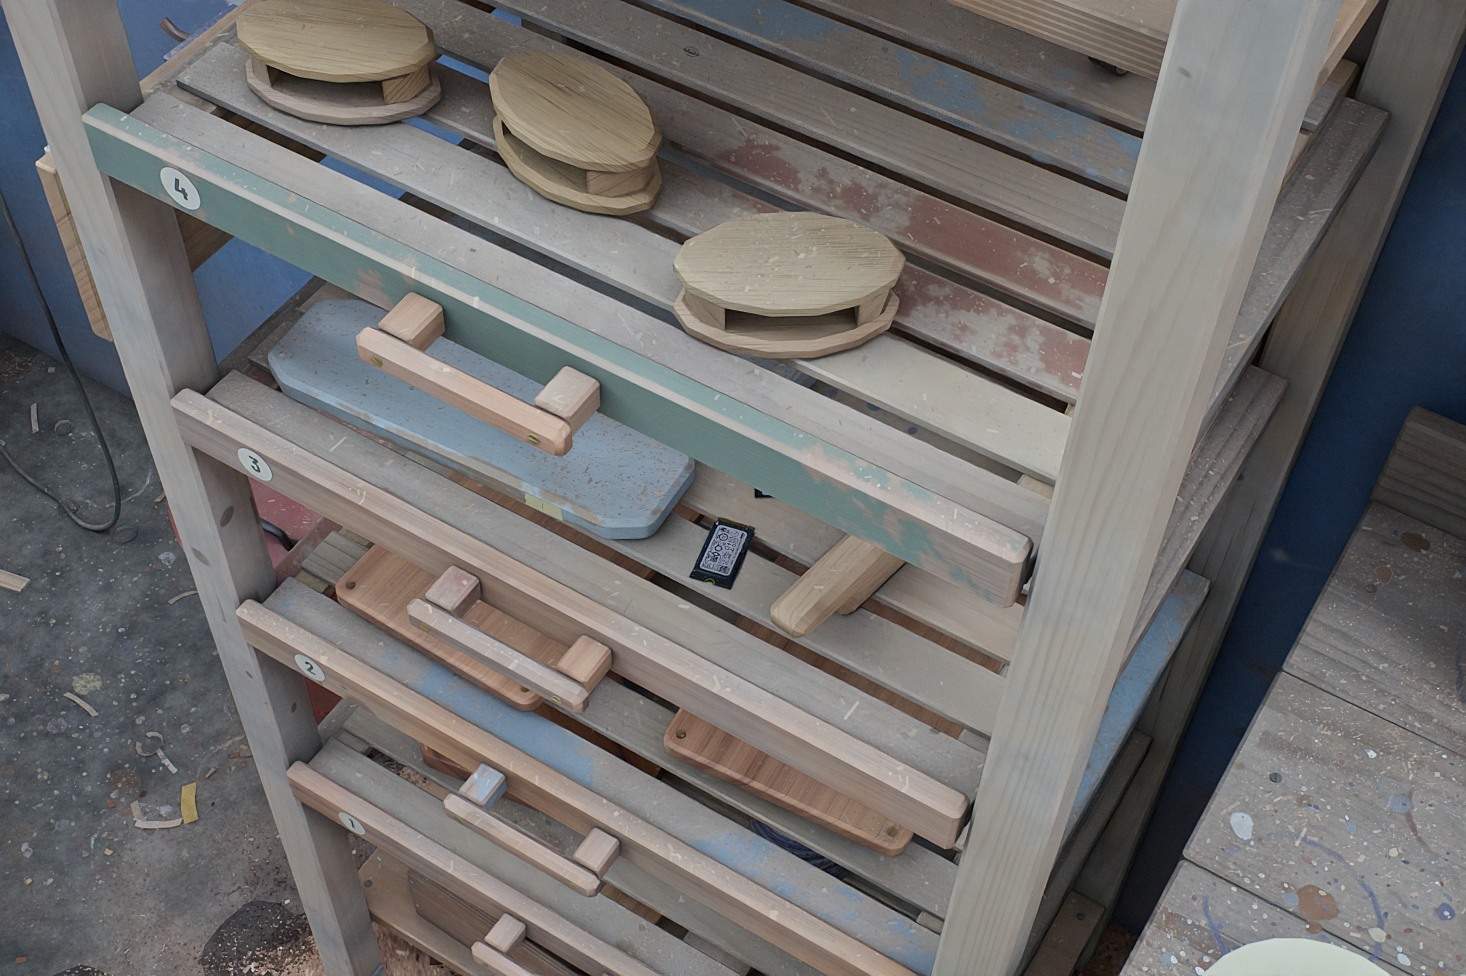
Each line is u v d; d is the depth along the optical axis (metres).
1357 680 1.286
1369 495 1.465
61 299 2.484
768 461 0.920
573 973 1.795
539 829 1.610
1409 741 1.256
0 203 2.035
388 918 1.926
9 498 2.465
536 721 1.397
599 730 1.396
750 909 1.288
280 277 2.139
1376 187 1.182
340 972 1.972
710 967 1.533
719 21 1.150
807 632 1.121
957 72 1.122
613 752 1.633
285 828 1.744
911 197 1.053
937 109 1.102
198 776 2.209
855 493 0.900
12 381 2.594
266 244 1.038
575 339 0.951
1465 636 1.310
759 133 1.085
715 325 0.967
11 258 2.482
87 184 1.118
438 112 1.093
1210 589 1.524
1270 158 0.657
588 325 0.988
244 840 2.157
